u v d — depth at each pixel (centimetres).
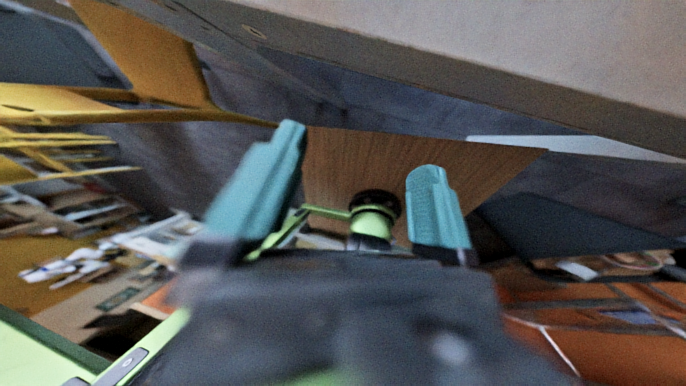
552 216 59.2
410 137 27.2
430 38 9.2
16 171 110.7
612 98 9.1
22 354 12.4
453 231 6.6
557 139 31.0
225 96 82.1
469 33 8.7
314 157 36.1
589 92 9.2
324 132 30.8
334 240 151.8
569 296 95.3
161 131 116.8
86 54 69.9
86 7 35.3
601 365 75.7
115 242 194.3
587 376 77.6
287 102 75.8
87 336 260.2
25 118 25.0
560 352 85.2
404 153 29.6
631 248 40.3
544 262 55.5
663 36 7.3
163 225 235.7
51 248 245.9
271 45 17.2
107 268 313.8
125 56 41.6
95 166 204.7
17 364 11.9
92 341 366.9
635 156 20.5
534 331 101.2
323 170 38.3
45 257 244.9
